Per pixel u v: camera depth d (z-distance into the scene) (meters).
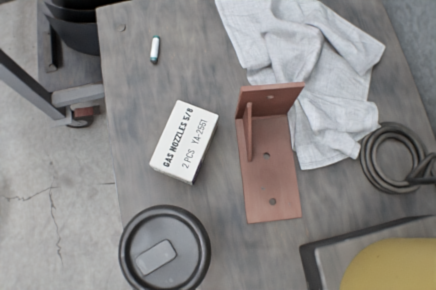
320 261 0.370
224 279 0.436
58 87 1.148
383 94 0.501
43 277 1.273
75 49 1.174
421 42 0.473
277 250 0.445
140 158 0.475
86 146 1.405
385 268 0.292
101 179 1.371
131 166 0.472
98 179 1.371
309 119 0.458
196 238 0.286
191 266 0.282
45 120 1.433
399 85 0.505
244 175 0.463
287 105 0.446
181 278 0.279
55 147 1.403
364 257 0.349
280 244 0.447
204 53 0.515
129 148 0.478
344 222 0.454
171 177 0.469
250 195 0.457
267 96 0.415
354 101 0.470
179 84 0.502
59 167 1.382
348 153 0.452
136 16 0.532
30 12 1.572
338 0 0.542
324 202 0.461
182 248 0.286
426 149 0.471
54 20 0.997
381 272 0.293
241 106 0.433
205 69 0.508
